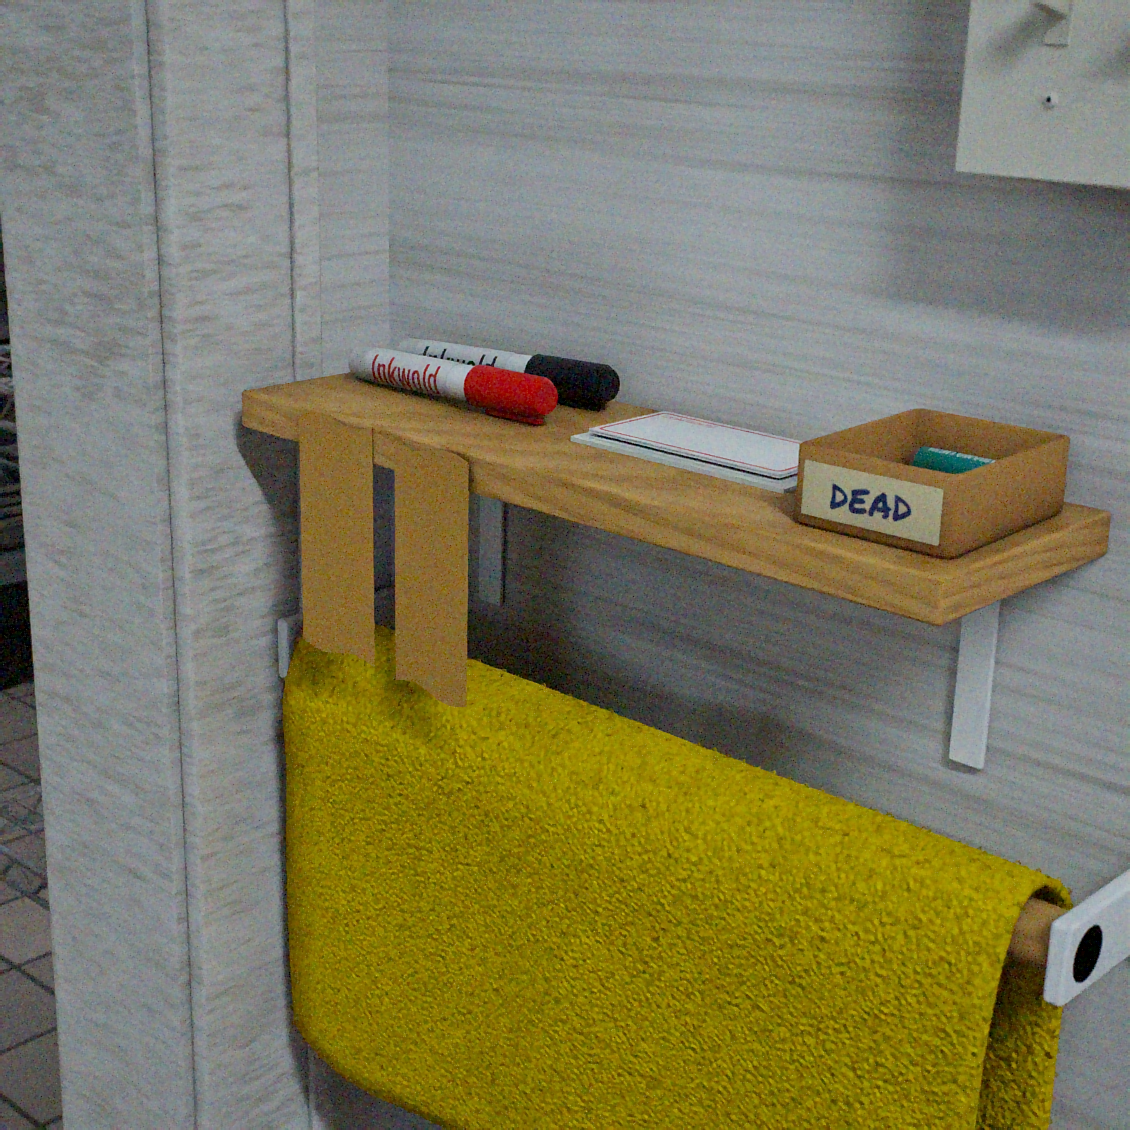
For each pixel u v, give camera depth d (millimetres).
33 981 2312
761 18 751
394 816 863
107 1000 1002
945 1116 679
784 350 778
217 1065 961
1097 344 679
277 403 832
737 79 766
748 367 793
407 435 776
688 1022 759
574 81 827
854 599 631
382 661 867
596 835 768
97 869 979
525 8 838
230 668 905
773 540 650
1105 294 673
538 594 914
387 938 887
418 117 902
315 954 927
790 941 710
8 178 895
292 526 913
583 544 885
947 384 727
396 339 947
